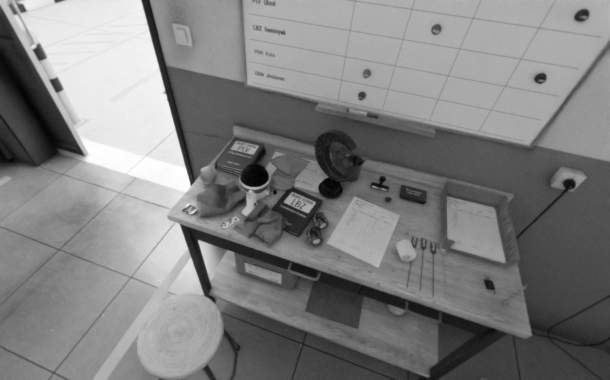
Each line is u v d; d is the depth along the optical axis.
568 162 1.183
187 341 1.133
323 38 1.166
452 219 1.286
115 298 1.906
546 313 1.799
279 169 1.456
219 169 1.442
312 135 1.501
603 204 1.248
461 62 1.066
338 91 1.289
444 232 1.189
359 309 1.702
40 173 2.640
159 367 1.069
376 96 1.249
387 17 1.049
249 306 1.687
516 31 0.959
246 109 1.529
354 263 1.122
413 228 1.252
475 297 1.052
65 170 2.681
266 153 1.546
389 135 1.361
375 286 1.080
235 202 1.258
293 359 1.713
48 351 1.681
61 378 1.596
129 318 1.826
